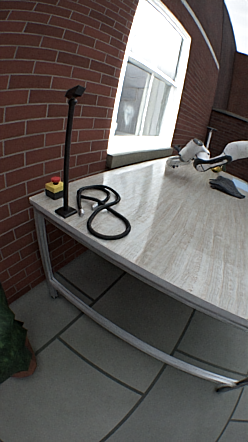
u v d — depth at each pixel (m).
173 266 0.502
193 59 1.543
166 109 1.827
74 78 0.671
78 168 1.047
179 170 1.424
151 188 0.964
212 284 0.459
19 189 0.753
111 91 0.927
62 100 0.703
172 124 1.946
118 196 0.783
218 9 1.168
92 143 1.044
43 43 0.400
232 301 0.410
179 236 0.632
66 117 0.784
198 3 0.770
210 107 3.132
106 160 1.240
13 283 0.914
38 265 1.073
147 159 1.649
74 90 0.373
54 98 0.659
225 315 0.392
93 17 0.436
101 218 0.646
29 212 0.865
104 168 1.263
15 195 0.745
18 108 0.539
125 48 0.766
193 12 0.888
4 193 0.684
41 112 0.649
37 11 0.214
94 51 0.634
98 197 0.778
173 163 1.209
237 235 0.710
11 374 0.379
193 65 1.624
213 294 0.428
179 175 1.292
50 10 0.251
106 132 1.098
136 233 0.606
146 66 1.102
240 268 0.529
